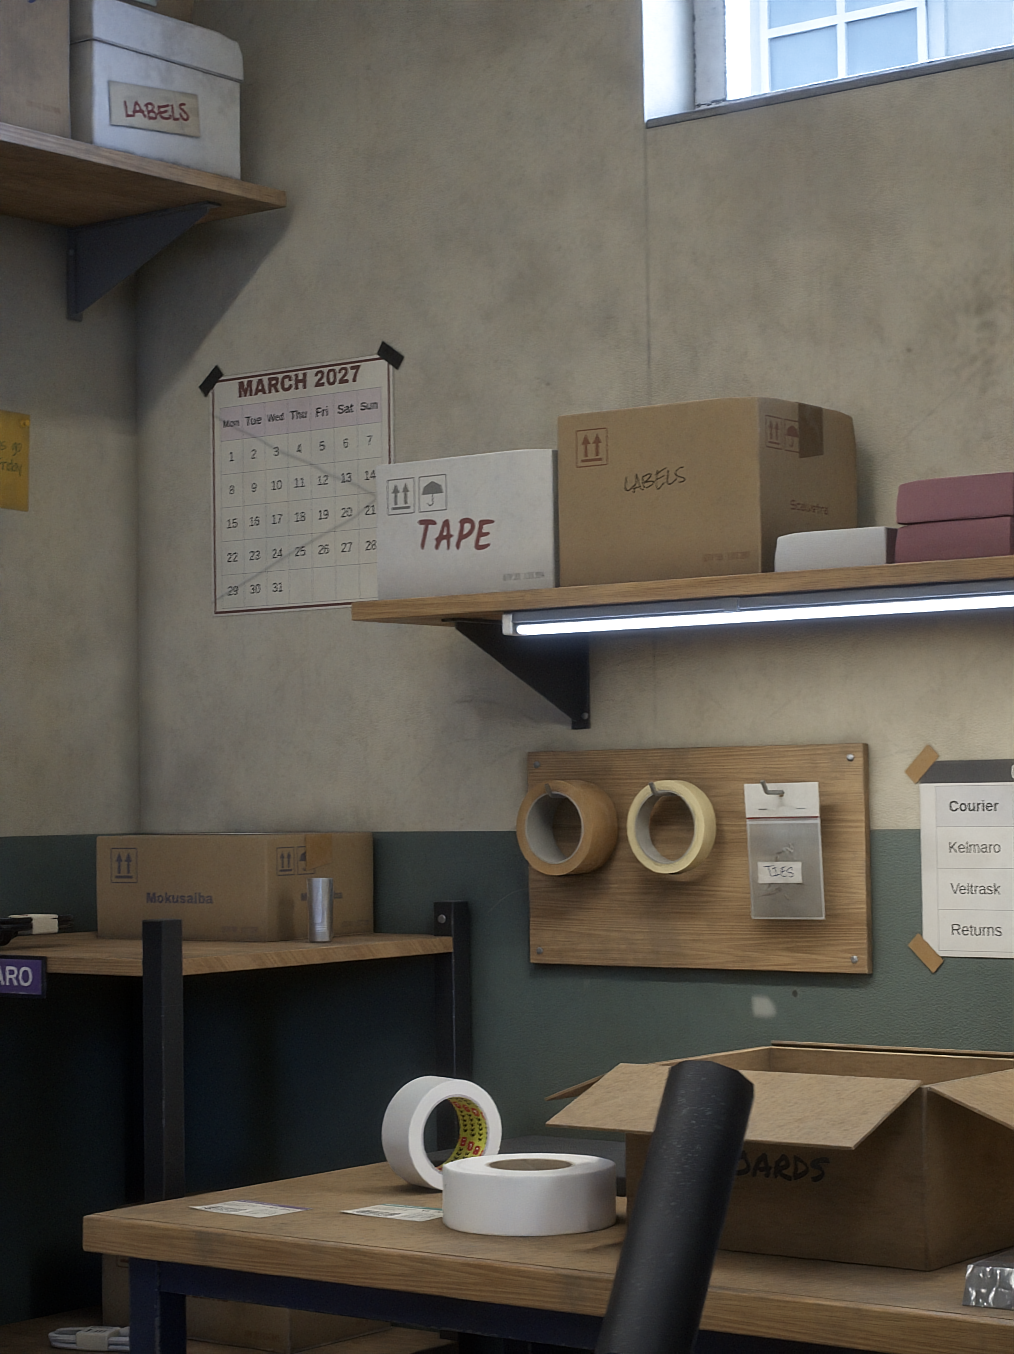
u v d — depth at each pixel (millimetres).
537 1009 3146
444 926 3183
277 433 3410
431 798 3249
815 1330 2127
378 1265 2396
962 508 2556
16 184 3223
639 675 3071
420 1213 2597
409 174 3292
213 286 3484
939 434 2849
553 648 3079
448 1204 2510
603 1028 3090
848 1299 2130
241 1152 3419
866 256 2907
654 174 3076
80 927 3449
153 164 3191
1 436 3375
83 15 3150
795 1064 2601
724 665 3003
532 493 2863
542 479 2855
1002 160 2813
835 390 2926
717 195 3024
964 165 2839
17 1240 3348
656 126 3078
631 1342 910
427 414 3266
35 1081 3381
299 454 3387
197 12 3513
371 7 3335
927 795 2846
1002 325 2808
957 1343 2053
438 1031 3185
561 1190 2461
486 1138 2765
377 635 3305
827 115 2941
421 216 3279
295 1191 2758
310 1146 3350
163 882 3200
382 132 3320
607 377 3108
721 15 3146
